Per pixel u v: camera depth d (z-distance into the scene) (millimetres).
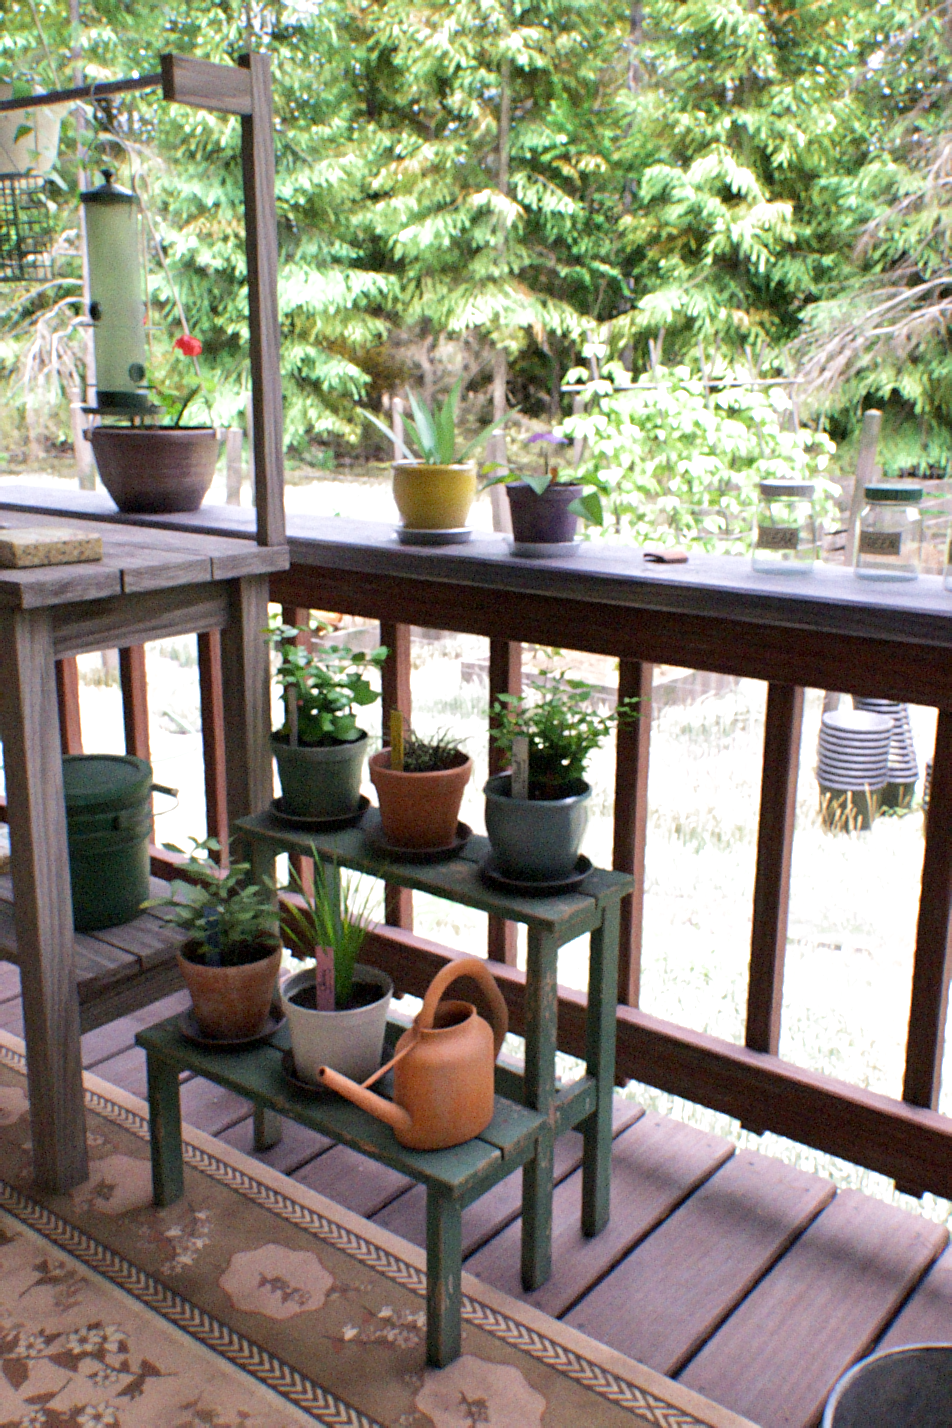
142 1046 1662
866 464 6084
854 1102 1645
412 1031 1424
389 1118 1389
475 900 1501
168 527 2087
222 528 2017
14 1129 1878
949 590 1486
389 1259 1609
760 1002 1745
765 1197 1746
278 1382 1417
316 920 1552
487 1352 1460
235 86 1640
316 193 23691
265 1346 1468
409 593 1933
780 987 1749
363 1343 1474
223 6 22294
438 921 4796
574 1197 1741
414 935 2103
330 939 1518
